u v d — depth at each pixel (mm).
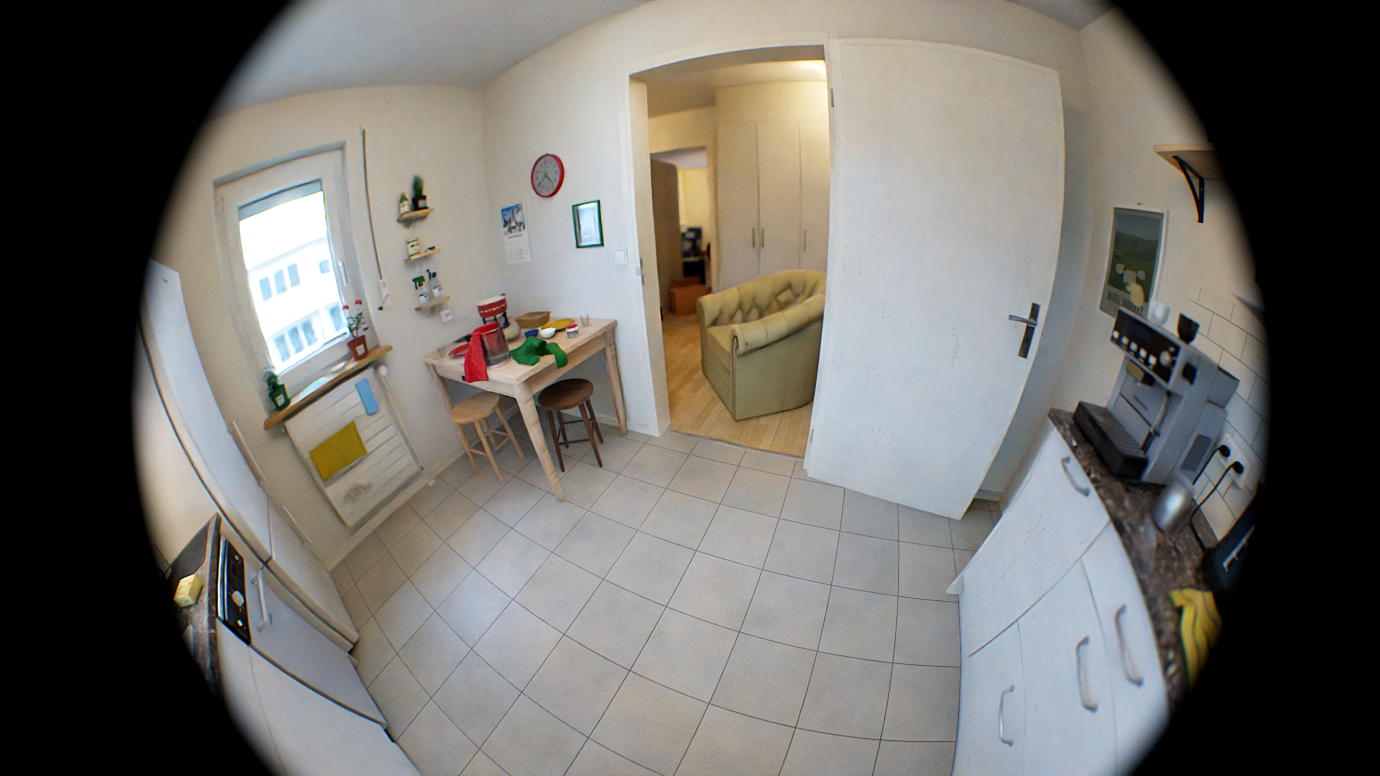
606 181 1452
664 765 620
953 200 843
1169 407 224
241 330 527
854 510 1520
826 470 1671
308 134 501
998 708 396
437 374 1667
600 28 990
